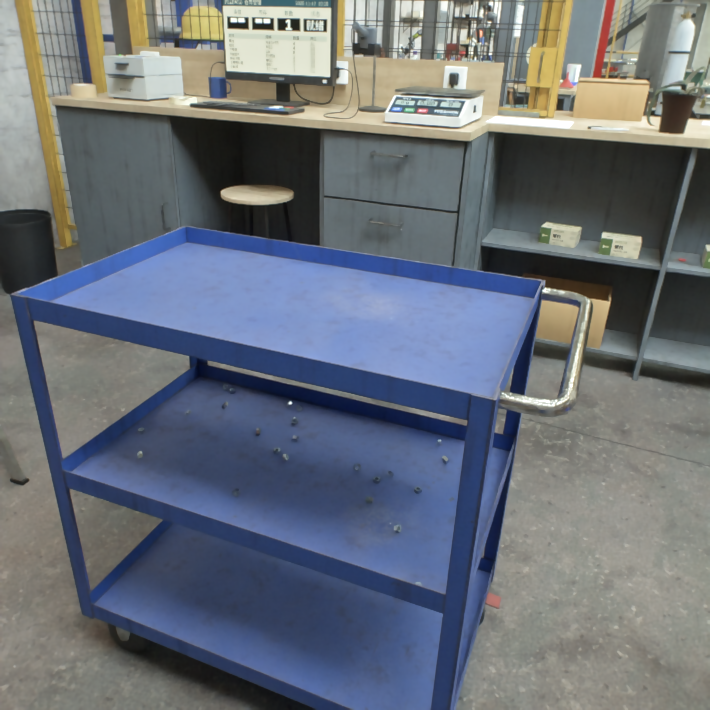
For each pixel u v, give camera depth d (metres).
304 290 1.129
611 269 2.617
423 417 1.317
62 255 3.687
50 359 2.538
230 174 2.990
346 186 2.340
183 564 1.412
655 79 11.514
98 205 2.820
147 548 1.450
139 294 1.089
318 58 2.519
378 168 2.266
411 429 1.331
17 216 3.191
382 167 2.259
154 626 1.264
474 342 0.956
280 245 1.279
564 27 2.361
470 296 1.127
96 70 3.232
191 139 2.670
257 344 0.929
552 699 1.293
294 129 2.893
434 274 1.179
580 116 2.554
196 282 1.149
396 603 1.332
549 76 2.445
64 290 1.073
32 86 3.423
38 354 1.052
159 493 1.125
